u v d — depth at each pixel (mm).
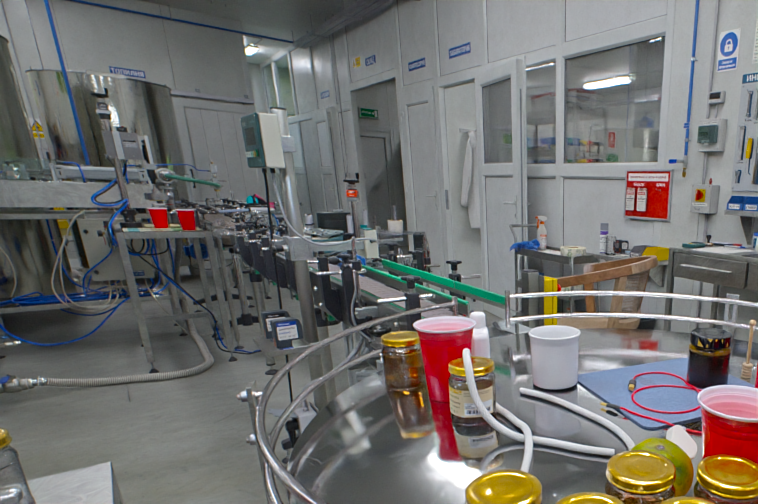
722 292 3197
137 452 2298
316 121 7833
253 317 4031
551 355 863
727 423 522
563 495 585
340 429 719
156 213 3184
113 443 2366
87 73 4981
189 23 6784
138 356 3497
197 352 3623
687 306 3417
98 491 556
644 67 3460
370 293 1609
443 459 651
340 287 1747
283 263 2267
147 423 2568
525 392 859
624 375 963
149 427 2528
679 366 1025
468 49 4741
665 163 3332
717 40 2912
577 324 2451
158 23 6628
